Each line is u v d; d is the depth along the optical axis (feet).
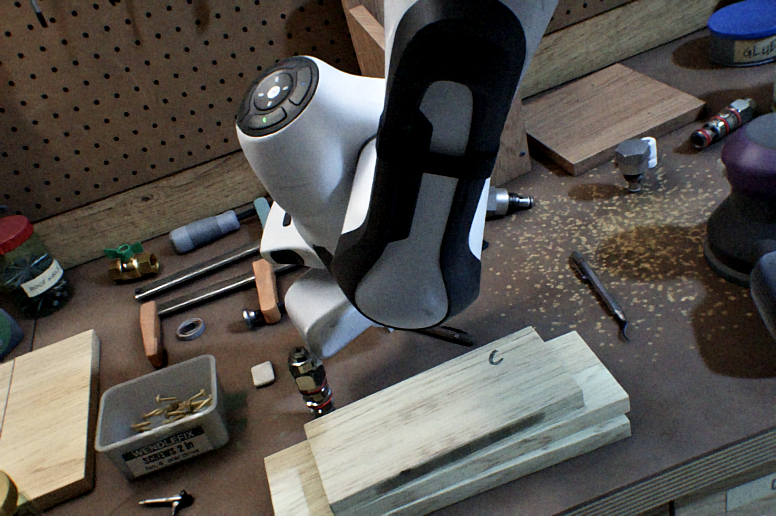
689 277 2.521
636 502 2.051
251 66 3.279
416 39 1.135
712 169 2.942
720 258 2.465
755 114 3.155
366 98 1.694
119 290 3.313
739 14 3.521
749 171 2.239
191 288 3.190
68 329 3.176
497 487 2.077
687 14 3.768
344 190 1.829
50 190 3.323
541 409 2.011
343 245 1.600
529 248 2.841
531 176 3.214
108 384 2.833
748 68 3.445
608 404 2.047
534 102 3.575
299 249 2.093
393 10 1.172
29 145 3.203
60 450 2.530
